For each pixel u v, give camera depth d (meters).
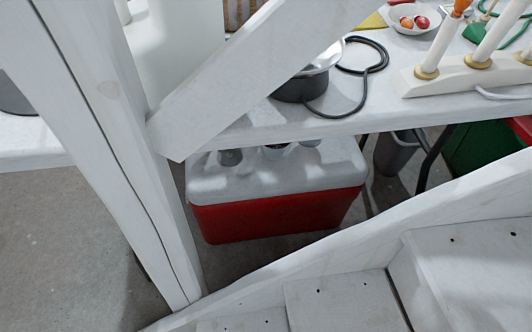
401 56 0.688
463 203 0.580
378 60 0.680
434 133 1.577
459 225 0.640
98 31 0.298
